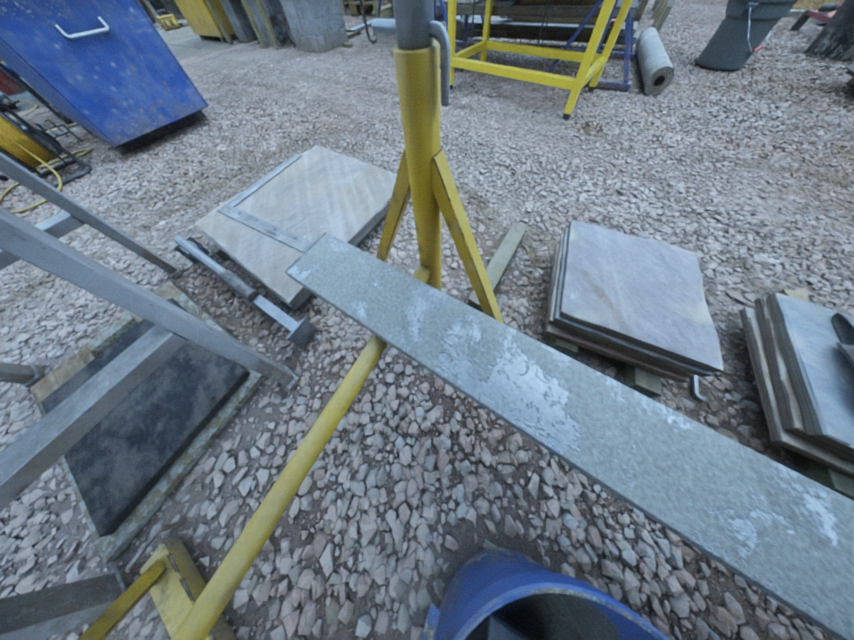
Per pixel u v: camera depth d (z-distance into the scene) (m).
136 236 0.826
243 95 1.625
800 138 0.914
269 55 2.241
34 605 0.274
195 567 0.352
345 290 0.314
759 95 1.145
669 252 0.483
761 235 0.658
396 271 0.327
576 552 0.345
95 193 1.014
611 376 0.474
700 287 0.436
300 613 0.329
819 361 0.372
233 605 0.331
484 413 0.455
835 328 0.396
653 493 0.184
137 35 1.035
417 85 0.174
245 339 0.571
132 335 0.547
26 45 0.836
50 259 0.220
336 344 0.546
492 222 0.759
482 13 1.431
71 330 0.614
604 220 0.737
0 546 0.380
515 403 0.226
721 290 0.572
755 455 0.193
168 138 1.274
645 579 0.328
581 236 0.526
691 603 0.312
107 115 1.038
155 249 0.783
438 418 0.452
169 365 0.500
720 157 0.870
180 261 0.739
